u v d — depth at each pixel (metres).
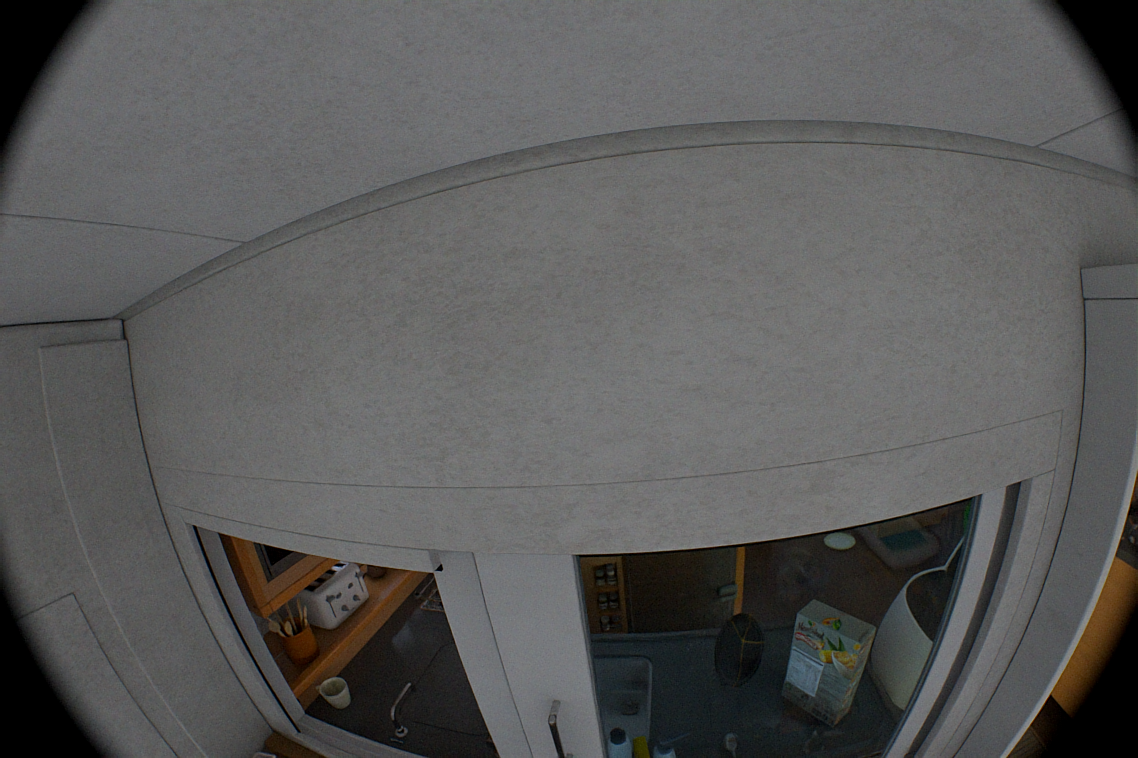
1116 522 0.189
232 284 0.463
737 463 0.374
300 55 0.152
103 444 0.467
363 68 0.182
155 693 0.402
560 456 0.403
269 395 0.467
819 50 0.189
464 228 0.394
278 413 0.467
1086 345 0.264
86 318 0.448
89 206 0.178
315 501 0.472
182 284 0.489
